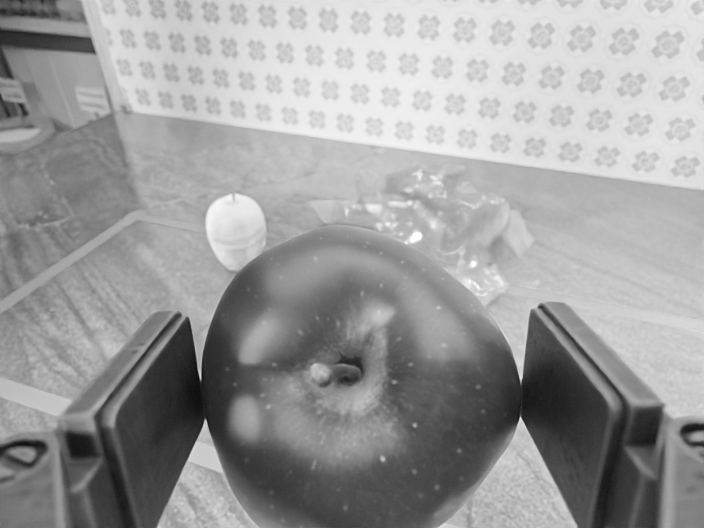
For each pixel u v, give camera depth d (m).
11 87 1.912
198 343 0.507
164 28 0.962
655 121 0.775
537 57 0.778
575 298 0.573
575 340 0.091
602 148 0.824
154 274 0.603
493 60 0.801
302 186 0.803
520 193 0.791
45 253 0.638
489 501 0.373
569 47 0.756
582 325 0.096
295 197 0.772
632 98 0.767
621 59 0.742
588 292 0.583
